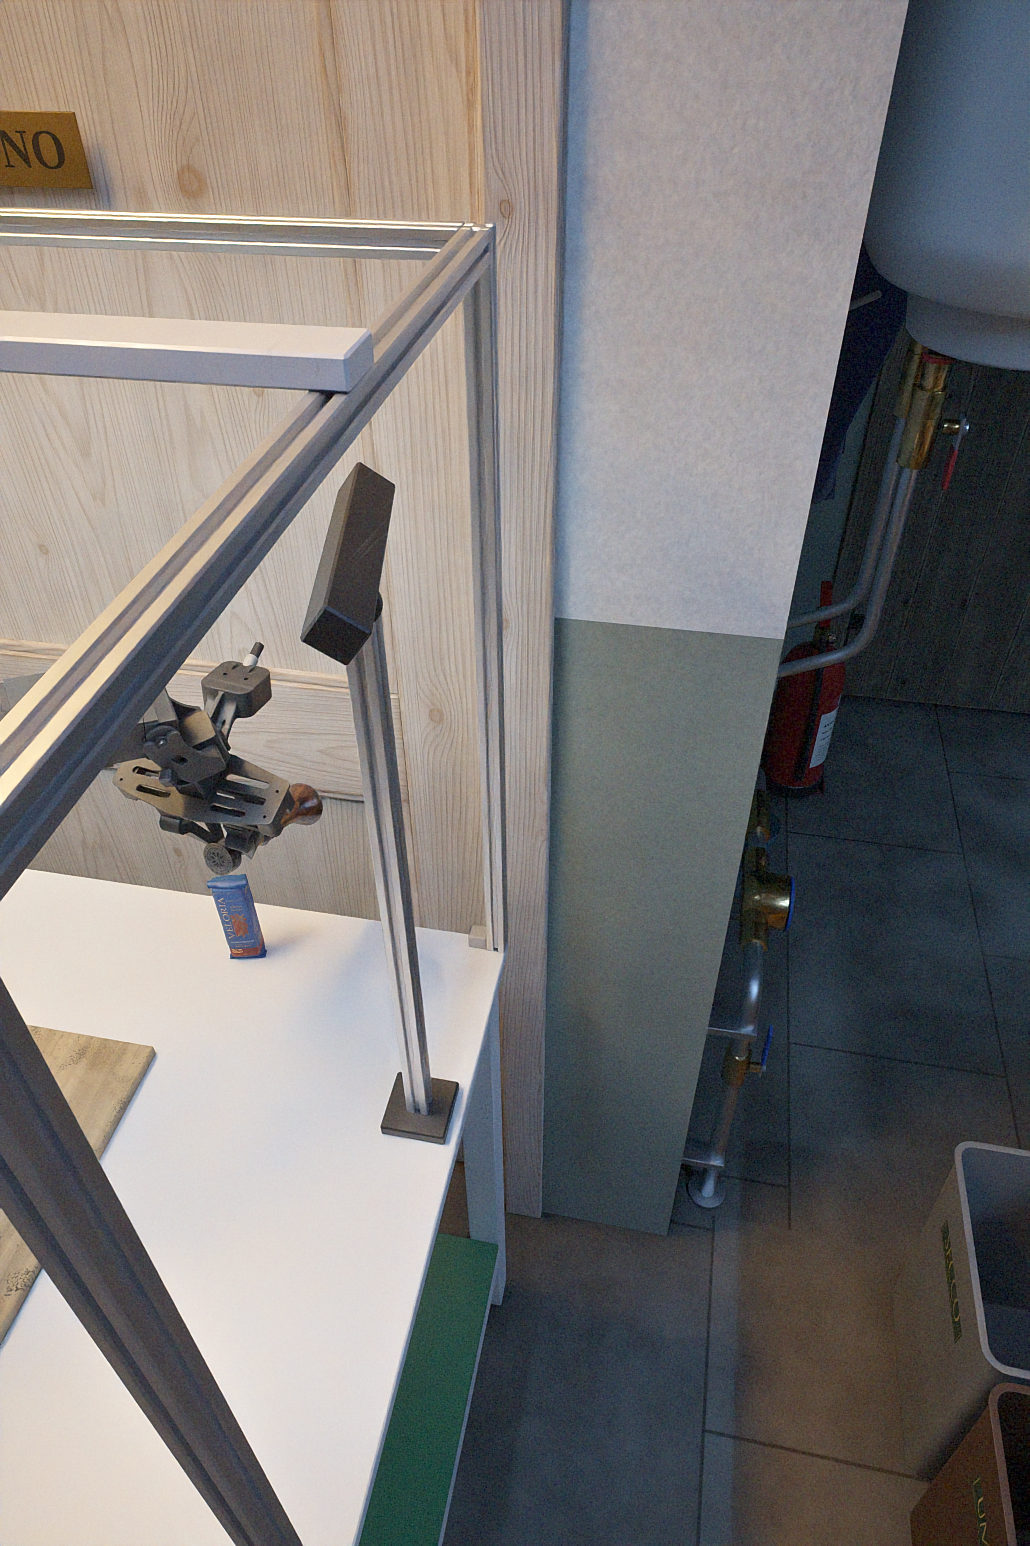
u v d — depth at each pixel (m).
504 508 0.892
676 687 0.992
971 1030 1.998
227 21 0.771
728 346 0.781
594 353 0.805
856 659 2.747
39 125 0.832
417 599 1.055
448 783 1.215
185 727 0.794
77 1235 0.289
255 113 0.807
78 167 0.846
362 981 1.065
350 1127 0.938
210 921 1.131
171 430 1.003
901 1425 1.487
